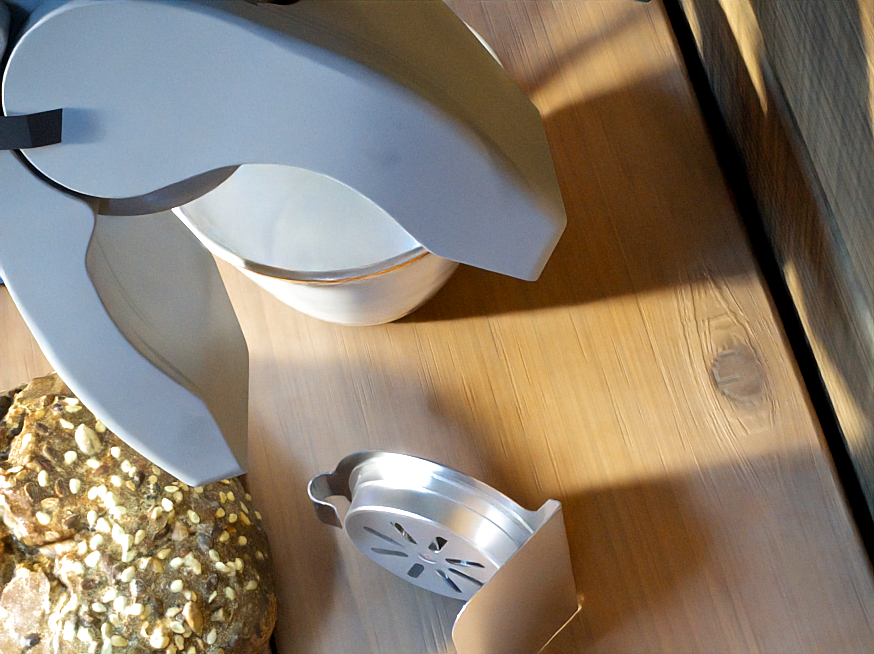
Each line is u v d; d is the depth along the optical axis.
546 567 0.515
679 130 0.619
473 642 0.508
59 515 0.533
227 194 0.582
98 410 0.465
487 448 0.577
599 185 0.613
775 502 0.560
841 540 0.553
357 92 0.424
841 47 0.462
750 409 0.574
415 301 0.573
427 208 0.443
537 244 0.456
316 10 0.435
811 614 0.544
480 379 0.587
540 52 0.637
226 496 0.553
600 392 0.581
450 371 0.590
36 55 0.414
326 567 0.566
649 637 0.546
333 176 0.434
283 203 0.604
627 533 0.561
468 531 0.511
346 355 0.596
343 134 0.429
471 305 0.599
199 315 0.494
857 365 0.532
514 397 0.583
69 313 0.447
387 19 0.453
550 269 0.601
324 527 0.571
